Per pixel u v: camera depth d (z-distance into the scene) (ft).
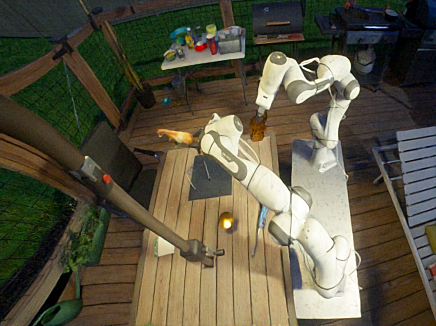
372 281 5.046
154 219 1.740
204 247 2.583
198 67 12.894
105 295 4.406
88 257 4.485
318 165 4.815
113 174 4.311
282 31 6.867
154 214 3.521
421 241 4.582
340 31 7.108
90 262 4.560
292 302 2.845
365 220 6.036
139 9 6.755
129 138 7.650
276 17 6.621
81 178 1.046
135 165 5.023
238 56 6.832
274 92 2.687
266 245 3.330
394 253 5.455
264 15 6.554
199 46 6.819
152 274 2.919
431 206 4.934
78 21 16.943
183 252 2.369
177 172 4.076
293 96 2.553
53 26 16.706
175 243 2.112
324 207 4.417
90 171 1.059
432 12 7.069
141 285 2.798
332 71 2.903
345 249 2.753
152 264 3.010
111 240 5.268
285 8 6.658
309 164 5.054
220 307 2.754
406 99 9.401
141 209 1.562
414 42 8.225
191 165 4.189
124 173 4.619
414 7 7.849
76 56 5.395
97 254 4.818
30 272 5.540
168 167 4.137
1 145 3.672
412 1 7.900
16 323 3.716
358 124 8.371
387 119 8.565
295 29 6.901
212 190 3.868
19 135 0.740
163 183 3.911
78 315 4.108
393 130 8.203
